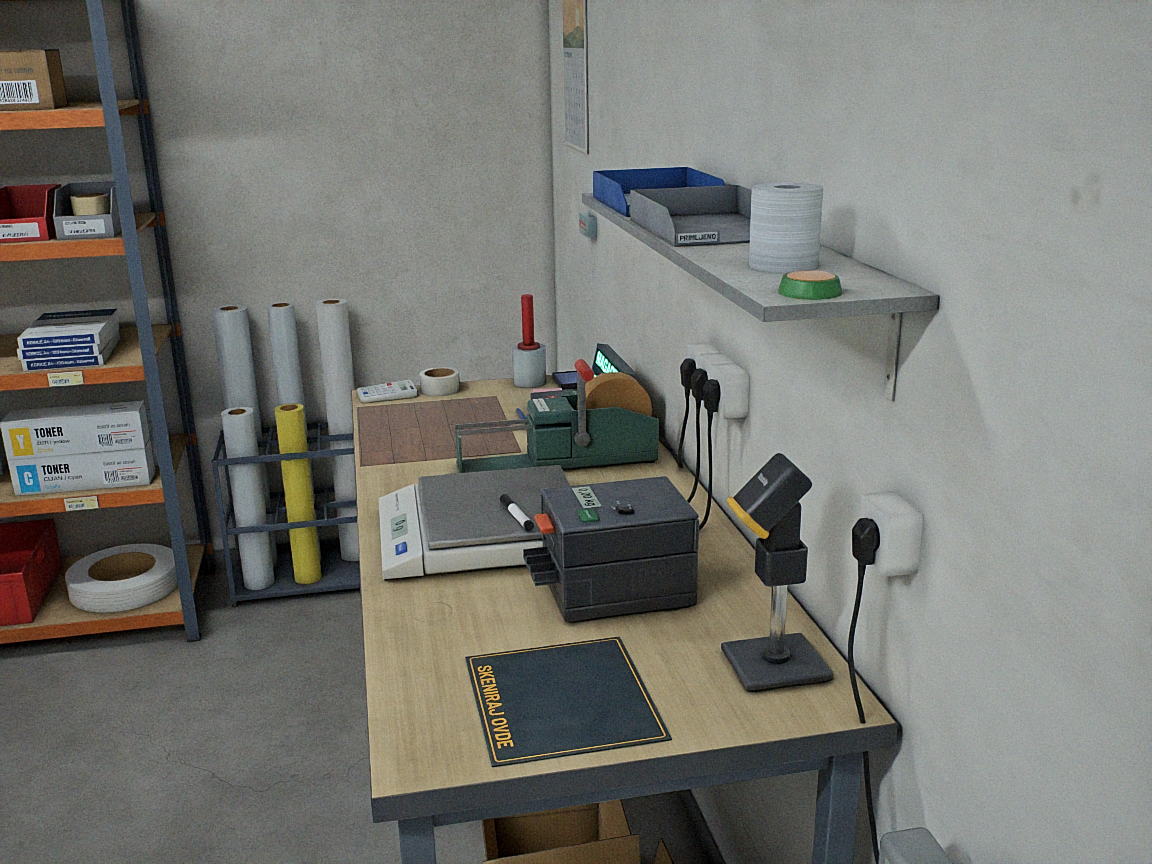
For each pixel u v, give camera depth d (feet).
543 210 12.128
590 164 10.103
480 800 4.522
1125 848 3.424
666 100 7.575
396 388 9.385
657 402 8.504
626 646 5.475
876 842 4.872
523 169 11.935
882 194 4.627
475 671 5.268
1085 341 3.409
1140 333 3.164
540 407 7.618
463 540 6.176
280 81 11.155
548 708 4.967
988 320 3.928
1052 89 3.459
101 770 9.249
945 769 4.518
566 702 5.009
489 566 6.240
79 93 10.827
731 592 5.979
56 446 10.435
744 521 4.843
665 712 4.936
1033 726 3.866
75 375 10.094
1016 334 3.767
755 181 6.056
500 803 4.546
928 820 4.702
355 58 11.222
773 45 5.639
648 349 8.633
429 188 11.806
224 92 11.086
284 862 8.173
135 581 11.191
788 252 4.645
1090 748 3.557
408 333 12.293
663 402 8.332
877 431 4.864
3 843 8.418
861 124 4.759
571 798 4.763
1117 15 3.140
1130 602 3.306
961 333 4.112
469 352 12.506
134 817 8.679
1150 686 3.249
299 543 11.908
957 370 4.163
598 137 9.692
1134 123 3.112
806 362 5.578
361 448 8.178
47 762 9.365
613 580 5.651
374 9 11.102
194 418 12.138
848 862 5.175
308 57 11.131
